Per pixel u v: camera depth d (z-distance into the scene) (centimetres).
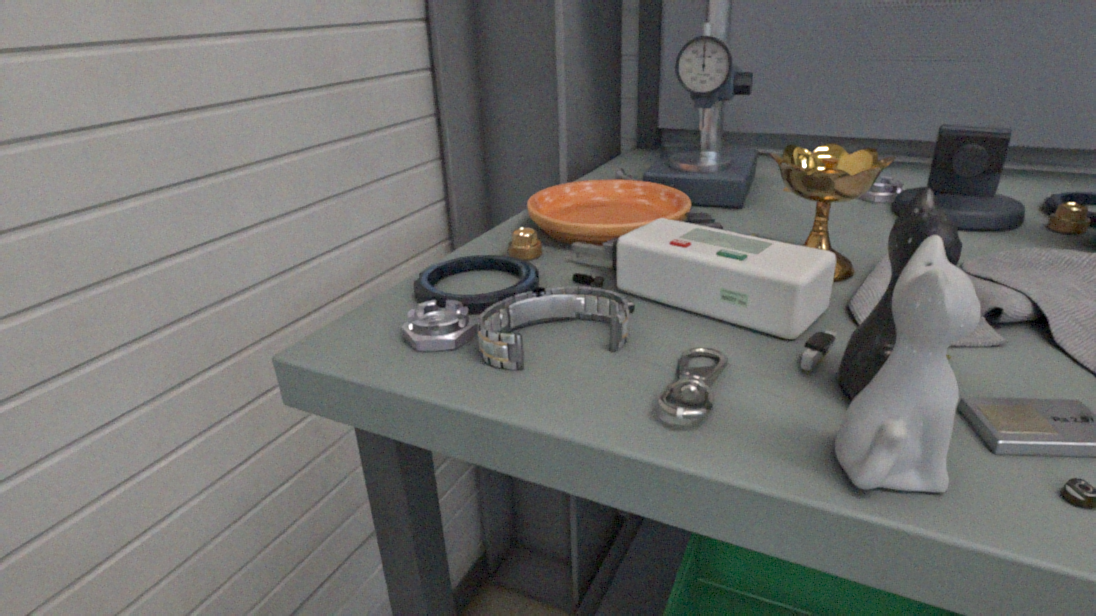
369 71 80.6
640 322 46.1
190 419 66.1
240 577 75.2
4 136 48.1
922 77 79.3
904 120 82.0
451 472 114.0
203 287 65.0
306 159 74.0
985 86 76.8
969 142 59.5
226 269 67.0
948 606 28.3
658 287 48.0
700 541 102.3
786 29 83.8
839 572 30.1
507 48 94.4
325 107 75.2
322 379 42.0
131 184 57.0
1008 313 42.4
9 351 50.7
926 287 25.1
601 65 91.7
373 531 97.7
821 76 84.2
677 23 89.4
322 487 85.2
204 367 66.6
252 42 65.4
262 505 76.6
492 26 94.0
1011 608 27.0
